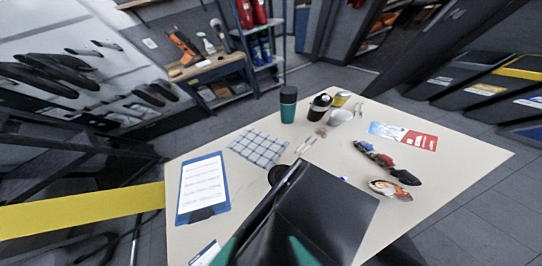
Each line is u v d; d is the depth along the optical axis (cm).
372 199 12.2
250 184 41.5
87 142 92.0
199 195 42.2
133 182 130.9
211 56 130.7
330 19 163.1
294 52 277.3
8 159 95.9
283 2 97.2
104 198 43.6
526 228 62.6
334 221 11.7
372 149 37.6
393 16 168.4
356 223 11.3
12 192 72.1
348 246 10.5
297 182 14.5
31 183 74.0
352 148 42.5
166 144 160.1
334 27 171.2
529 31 78.3
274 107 165.2
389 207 30.9
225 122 165.3
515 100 82.1
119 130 146.5
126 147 173.0
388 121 46.5
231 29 125.6
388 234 28.0
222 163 48.8
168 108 157.2
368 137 44.0
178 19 103.5
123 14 89.5
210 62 112.6
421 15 239.1
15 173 84.3
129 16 91.4
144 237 94.7
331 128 49.6
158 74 122.9
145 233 96.4
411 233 69.1
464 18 67.7
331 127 49.9
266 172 43.1
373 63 186.2
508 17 80.6
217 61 115.1
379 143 41.8
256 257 6.9
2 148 96.8
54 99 105.6
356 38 157.1
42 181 72.5
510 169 78.2
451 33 78.2
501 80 81.4
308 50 234.8
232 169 46.5
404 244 66.4
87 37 84.8
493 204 70.1
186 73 110.4
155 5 92.2
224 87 153.1
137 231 96.4
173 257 33.0
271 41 154.6
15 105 97.0
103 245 79.6
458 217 69.5
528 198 68.9
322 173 14.6
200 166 49.9
